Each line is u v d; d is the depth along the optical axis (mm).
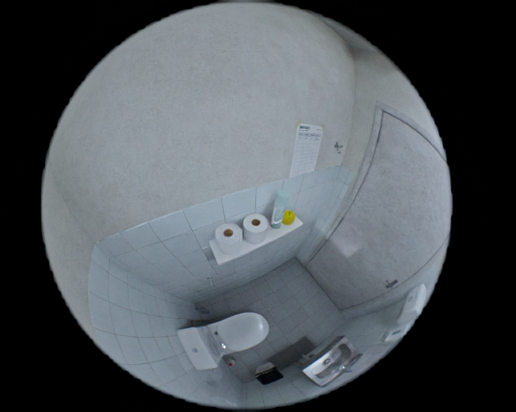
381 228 582
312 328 933
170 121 247
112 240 316
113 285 272
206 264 732
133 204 317
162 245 473
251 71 234
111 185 238
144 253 444
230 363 537
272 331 992
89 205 201
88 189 180
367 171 615
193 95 229
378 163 510
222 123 319
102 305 131
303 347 736
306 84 312
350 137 641
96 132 124
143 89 146
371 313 520
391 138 339
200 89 226
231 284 1244
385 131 360
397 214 436
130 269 446
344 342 304
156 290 646
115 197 264
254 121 356
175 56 119
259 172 499
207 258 697
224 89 251
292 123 416
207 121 296
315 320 1014
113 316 149
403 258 354
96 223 244
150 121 217
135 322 251
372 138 474
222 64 192
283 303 1277
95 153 154
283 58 215
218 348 579
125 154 224
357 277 817
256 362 642
